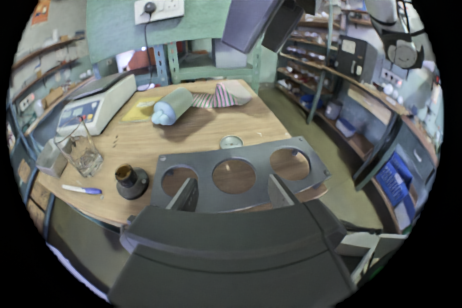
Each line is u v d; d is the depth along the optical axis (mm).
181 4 341
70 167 152
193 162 171
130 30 376
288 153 224
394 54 73
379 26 76
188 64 710
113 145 234
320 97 1858
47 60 487
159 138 262
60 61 743
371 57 628
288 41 2181
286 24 106
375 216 389
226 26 70
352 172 884
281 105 2048
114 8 295
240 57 588
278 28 113
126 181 141
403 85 416
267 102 2131
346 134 1091
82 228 364
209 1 382
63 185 103
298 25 1858
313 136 1404
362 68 687
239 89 451
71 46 944
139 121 312
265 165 165
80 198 109
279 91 2541
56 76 759
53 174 99
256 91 647
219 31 457
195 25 428
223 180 186
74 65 1137
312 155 171
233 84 478
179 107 293
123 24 351
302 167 195
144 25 382
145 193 157
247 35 67
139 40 410
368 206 517
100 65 1750
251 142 253
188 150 236
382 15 52
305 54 1841
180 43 1341
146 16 335
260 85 2627
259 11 56
